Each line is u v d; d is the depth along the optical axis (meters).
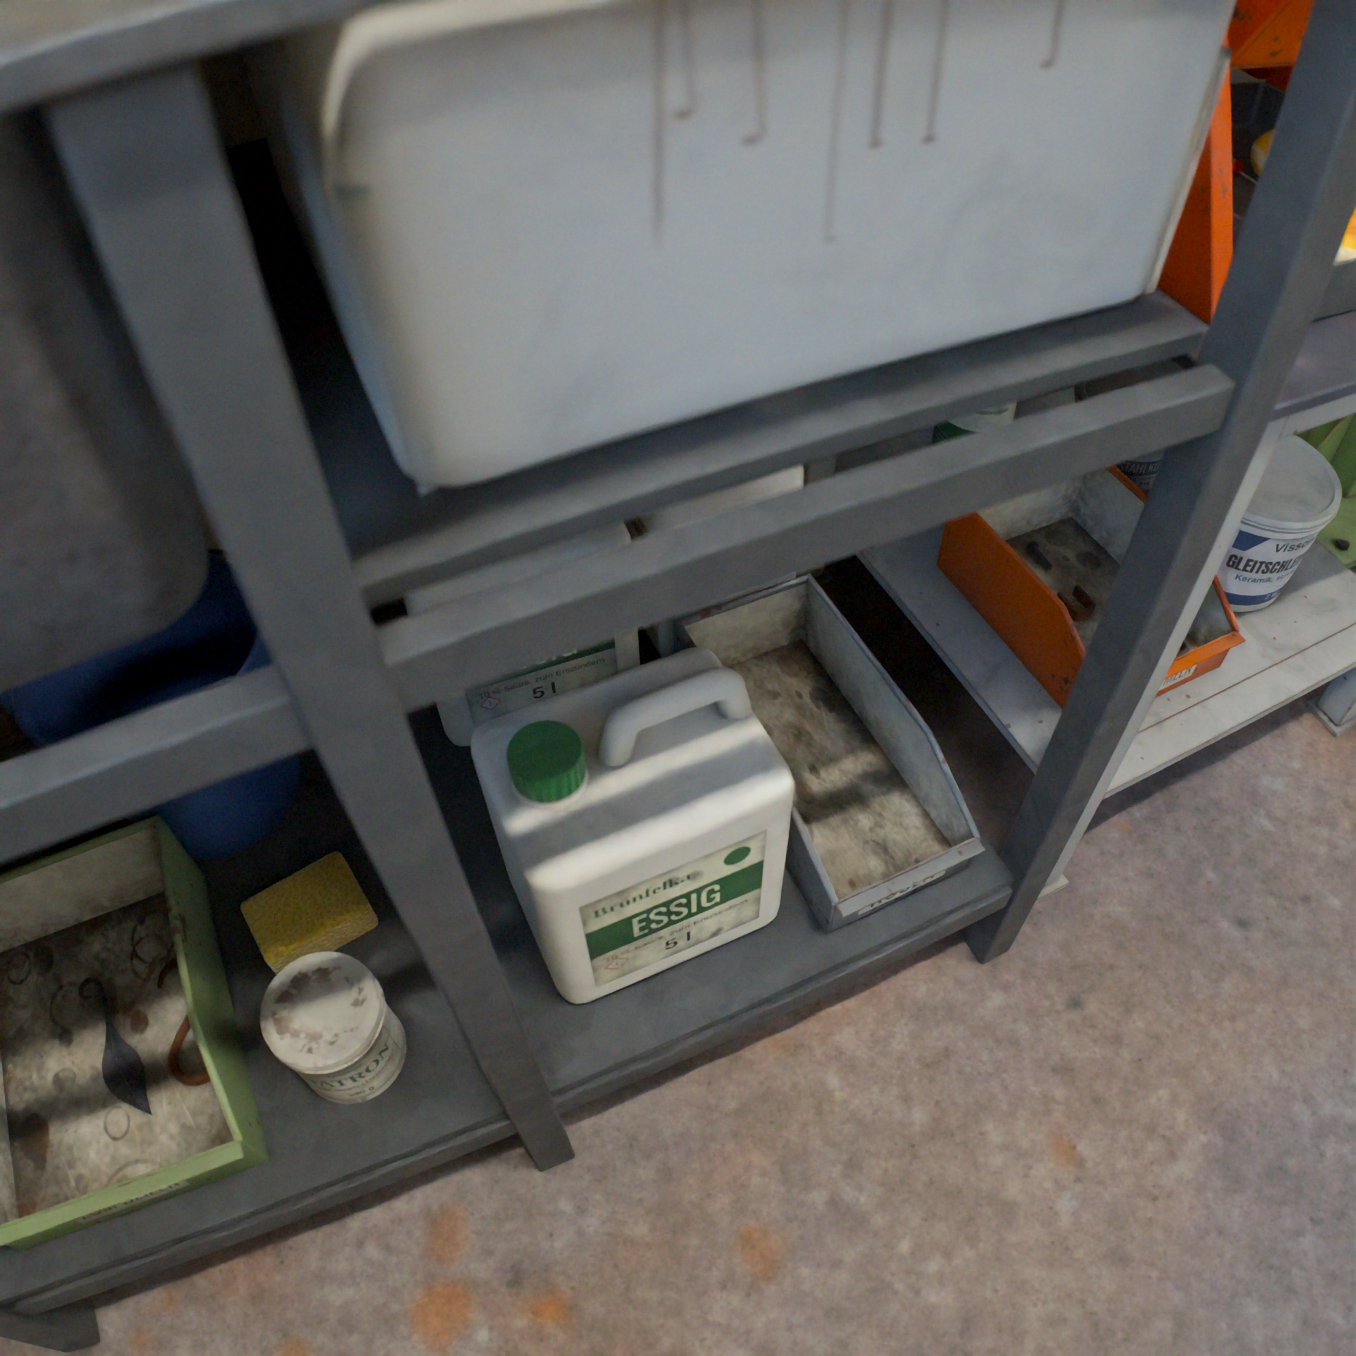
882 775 0.922
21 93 0.180
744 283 0.386
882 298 0.420
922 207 0.392
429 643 0.371
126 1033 0.776
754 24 0.308
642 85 0.309
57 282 0.275
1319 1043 0.902
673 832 0.659
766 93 0.329
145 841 0.807
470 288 0.339
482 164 0.308
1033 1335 0.761
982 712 1.170
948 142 0.373
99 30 0.179
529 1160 0.870
